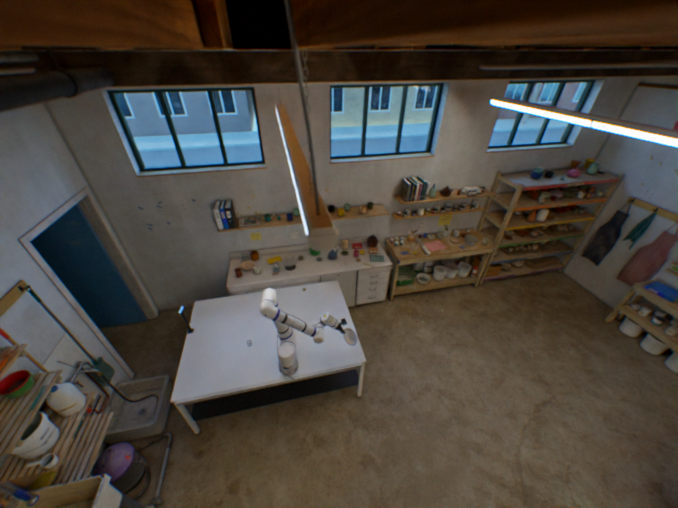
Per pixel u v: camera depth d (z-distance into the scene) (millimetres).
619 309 4060
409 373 3590
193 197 3506
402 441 2965
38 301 2294
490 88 3469
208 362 2875
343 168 3687
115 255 3589
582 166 4493
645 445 2932
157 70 776
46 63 723
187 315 4382
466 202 4438
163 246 3812
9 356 1812
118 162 3108
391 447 2920
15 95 458
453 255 4255
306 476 2721
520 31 109
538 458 2840
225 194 3567
